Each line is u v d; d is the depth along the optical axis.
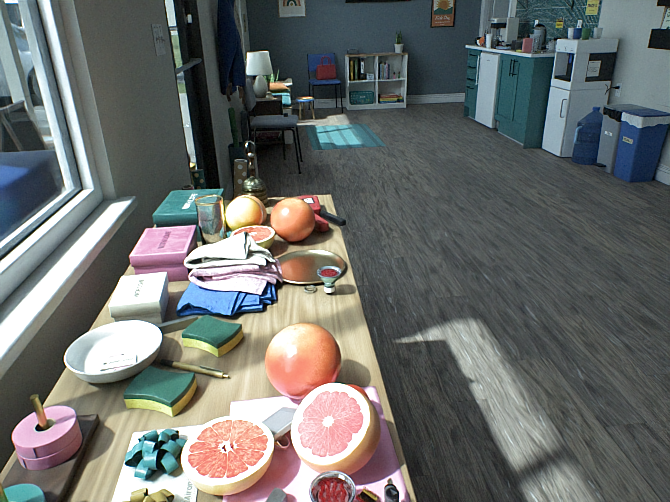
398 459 0.651
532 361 2.036
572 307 2.397
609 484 1.498
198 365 0.842
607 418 1.740
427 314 2.378
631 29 4.322
